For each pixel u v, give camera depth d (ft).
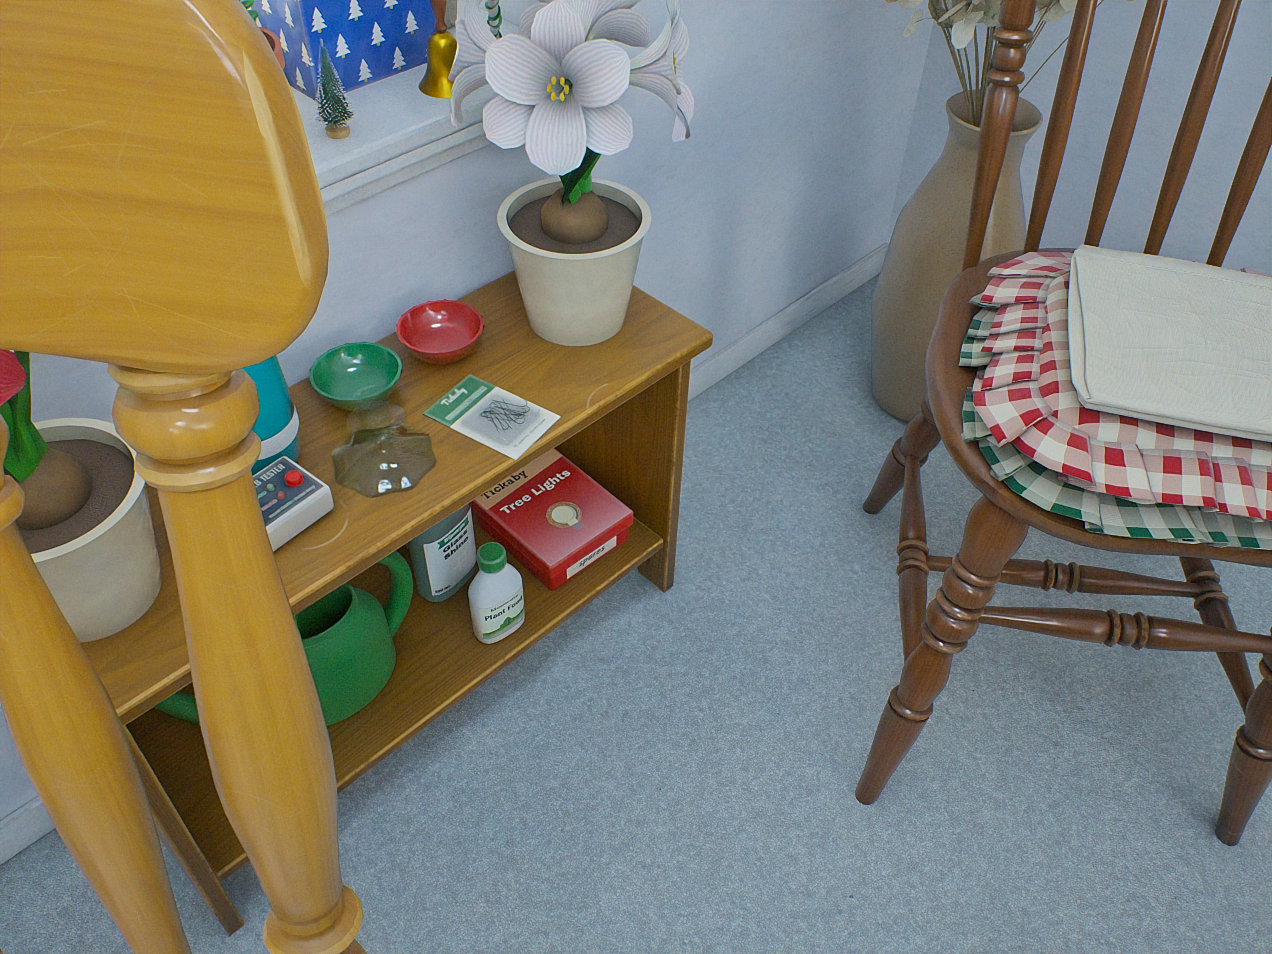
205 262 1.075
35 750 1.397
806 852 3.743
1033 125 4.329
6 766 3.459
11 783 3.512
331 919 1.730
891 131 5.496
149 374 1.178
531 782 3.904
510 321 3.670
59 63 0.970
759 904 3.610
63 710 1.384
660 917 3.571
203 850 3.345
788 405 5.386
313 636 3.424
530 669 4.247
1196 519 2.817
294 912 1.675
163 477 1.247
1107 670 4.312
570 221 3.333
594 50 2.756
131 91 0.981
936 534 4.804
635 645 4.341
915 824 3.827
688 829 3.793
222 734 1.452
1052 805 3.890
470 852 3.712
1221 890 3.677
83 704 1.405
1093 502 2.821
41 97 0.988
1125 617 3.308
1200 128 3.429
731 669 4.272
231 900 3.569
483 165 3.594
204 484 1.255
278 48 2.959
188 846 3.072
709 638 4.374
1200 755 4.048
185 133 1.000
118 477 2.622
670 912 3.583
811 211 5.336
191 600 1.359
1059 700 4.207
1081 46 3.309
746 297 5.320
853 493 4.969
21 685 1.349
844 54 4.809
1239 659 3.701
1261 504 2.715
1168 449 2.793
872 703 4.177
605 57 2.768
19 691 1.353
